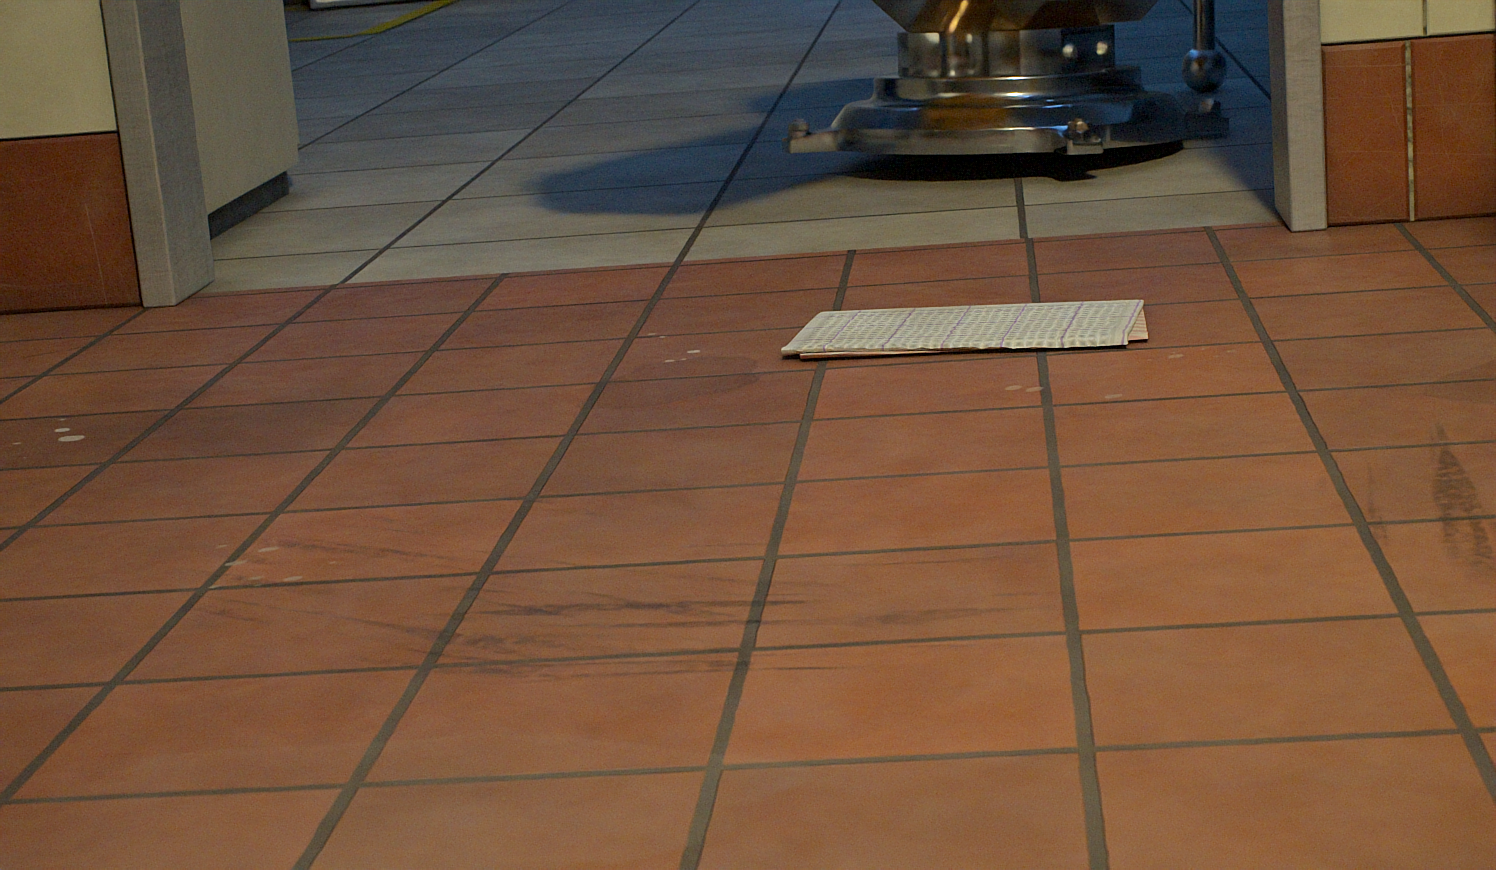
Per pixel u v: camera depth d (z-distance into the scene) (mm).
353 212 2763
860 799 1042
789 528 1436
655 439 1663
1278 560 1307
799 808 1038
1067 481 1485
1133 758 1062
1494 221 2175
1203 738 1077
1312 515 1379
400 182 2967
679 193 2708
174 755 1157
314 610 1356
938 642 1225
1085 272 2100
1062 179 2591
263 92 2833
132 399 1914
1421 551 1303
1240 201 2376
